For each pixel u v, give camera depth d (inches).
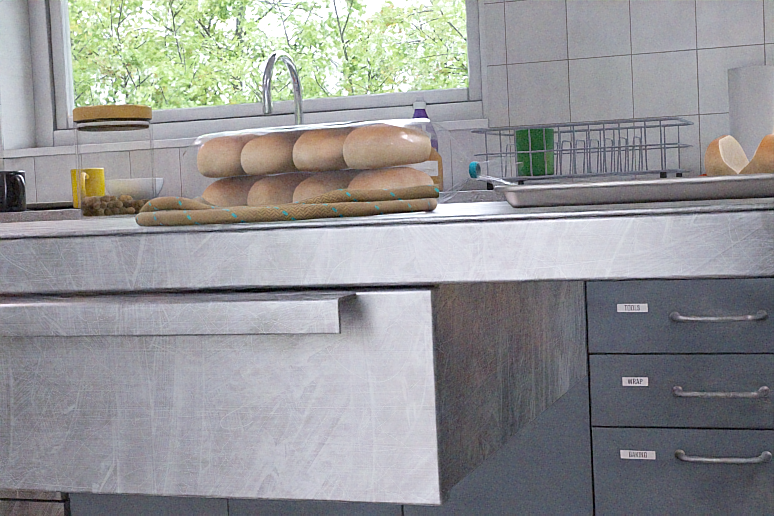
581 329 53.75
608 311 98.70
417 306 33.83
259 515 109.50
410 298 33.88
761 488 95.92
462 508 103.59
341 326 34.56
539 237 32.41
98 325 35.44
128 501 113.55
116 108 57.17
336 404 34.76
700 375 96.80
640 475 98.77
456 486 103.62
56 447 37.72
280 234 34.70
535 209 35.83
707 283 96.17
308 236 34.44
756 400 95.60
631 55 119.09
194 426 36.21
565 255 32.23
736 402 96.08
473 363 37.62
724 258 30.99
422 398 33.96
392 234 33.67
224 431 35.91
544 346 46.84
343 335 34.56
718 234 31.00
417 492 34.19
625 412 98.81
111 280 36.48
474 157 124.57
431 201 39.02
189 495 36.42
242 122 139.26
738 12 115.79
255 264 35.00
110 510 114.20
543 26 121.54
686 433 97.43
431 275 33.40
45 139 147.34
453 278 33.21
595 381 99.40
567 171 121.74
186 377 36.18
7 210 118.09
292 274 34.67
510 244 32.67
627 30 119.05
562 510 100.94
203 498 111.12
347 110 135.40
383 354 34.23
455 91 132.05
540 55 121.82
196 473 36.29
